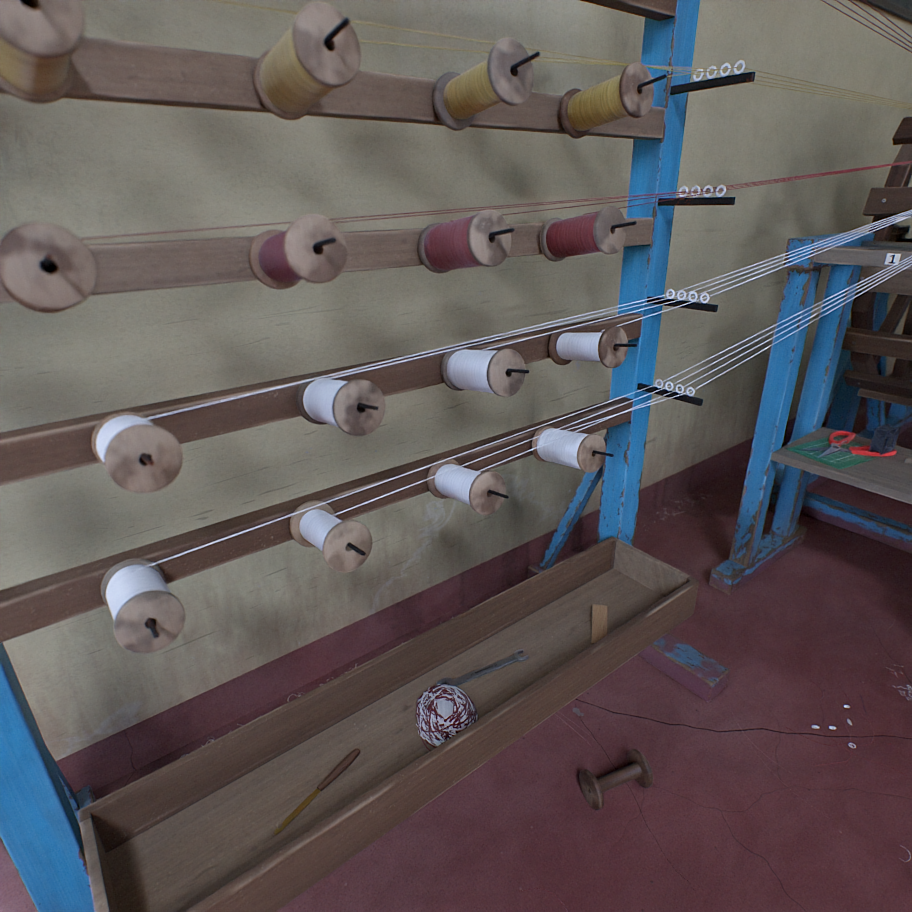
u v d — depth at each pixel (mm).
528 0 1067
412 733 886
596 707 1178
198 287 878
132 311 835
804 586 1531
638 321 1074
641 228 999
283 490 1071
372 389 637
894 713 1153
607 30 1198
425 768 766
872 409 2255
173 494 951
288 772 829
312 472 1097
